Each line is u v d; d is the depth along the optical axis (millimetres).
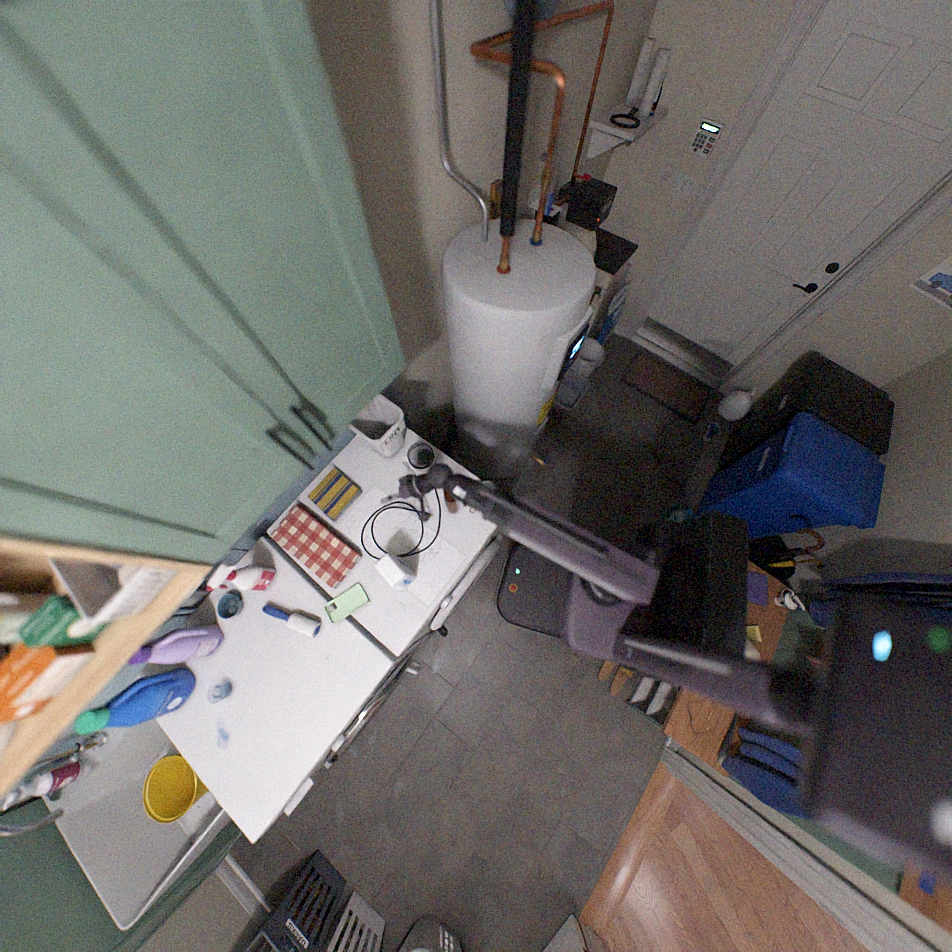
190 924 1153
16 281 253
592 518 2188
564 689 1800
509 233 840
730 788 1229
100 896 818
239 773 869
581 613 849
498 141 1040
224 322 431
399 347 815
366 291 616
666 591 859
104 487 417
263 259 430
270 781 865
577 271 984
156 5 225
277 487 731
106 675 581
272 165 368
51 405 322
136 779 1141
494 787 1612
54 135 222
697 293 2225
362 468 1251
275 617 1016
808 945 1315
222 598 1031
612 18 995
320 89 350
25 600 572
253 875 1434
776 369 2168
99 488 412
